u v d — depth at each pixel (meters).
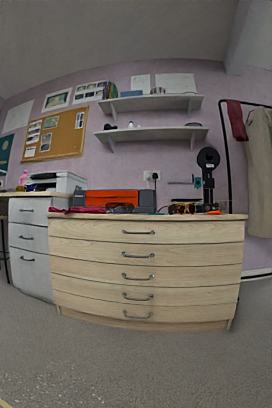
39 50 1.239
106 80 1.651
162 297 0.701
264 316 0.680
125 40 1.317
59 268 0.781
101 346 0.580
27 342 0.481
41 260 0.895
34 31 0.957
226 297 0.658
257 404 0.173
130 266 0.734
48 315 0.756
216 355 0.485
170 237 0.723
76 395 0.278
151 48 1.437
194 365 0.450
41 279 0.885
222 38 1.155
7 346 0.401
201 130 1.264
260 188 1.094
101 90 1.642
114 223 0.762
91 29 1.122
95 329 0.710
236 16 0.816
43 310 0.795
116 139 1.491
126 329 0.735
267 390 0.212
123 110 1.543
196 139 1.444
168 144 1.483
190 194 1.418
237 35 0.954
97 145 1.577
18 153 1.736
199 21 1.003
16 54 1.172
